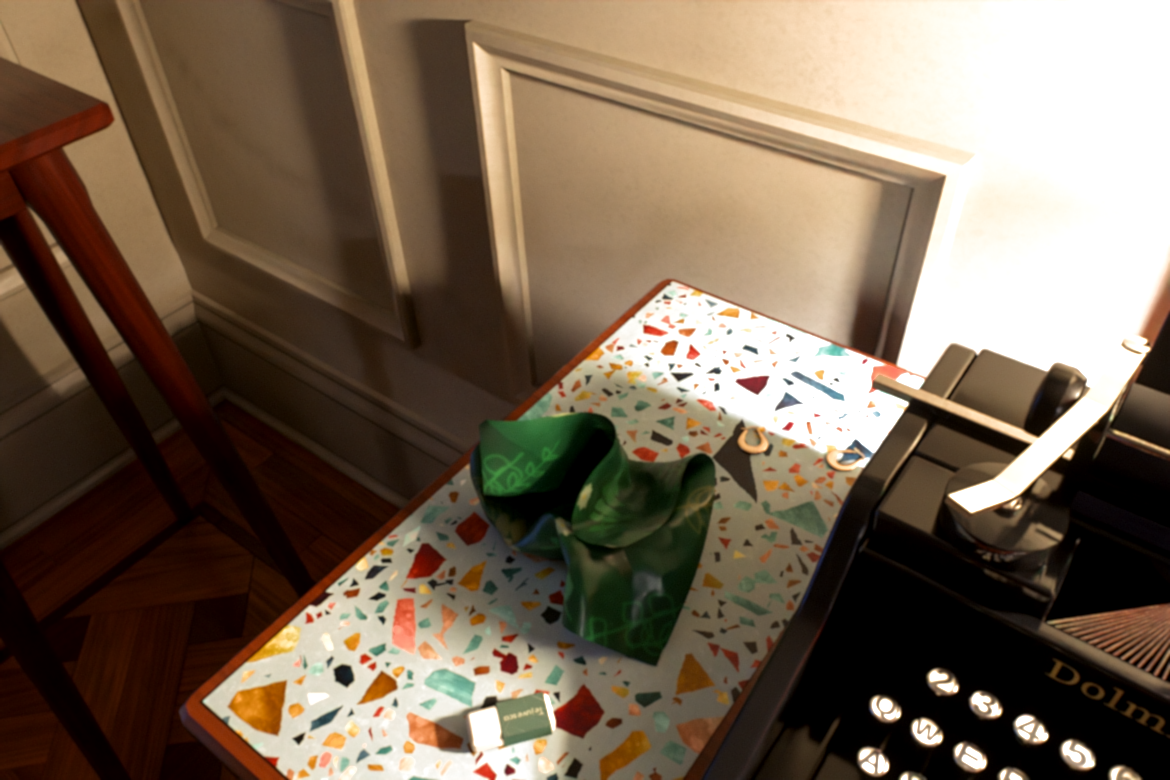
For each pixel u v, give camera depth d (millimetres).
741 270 803
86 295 1436
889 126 645
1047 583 390
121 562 1427
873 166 660
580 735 479
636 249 867
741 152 733
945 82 604
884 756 401
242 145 1206
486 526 585
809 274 760
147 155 1397
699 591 543
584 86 785
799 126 670
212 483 1545
